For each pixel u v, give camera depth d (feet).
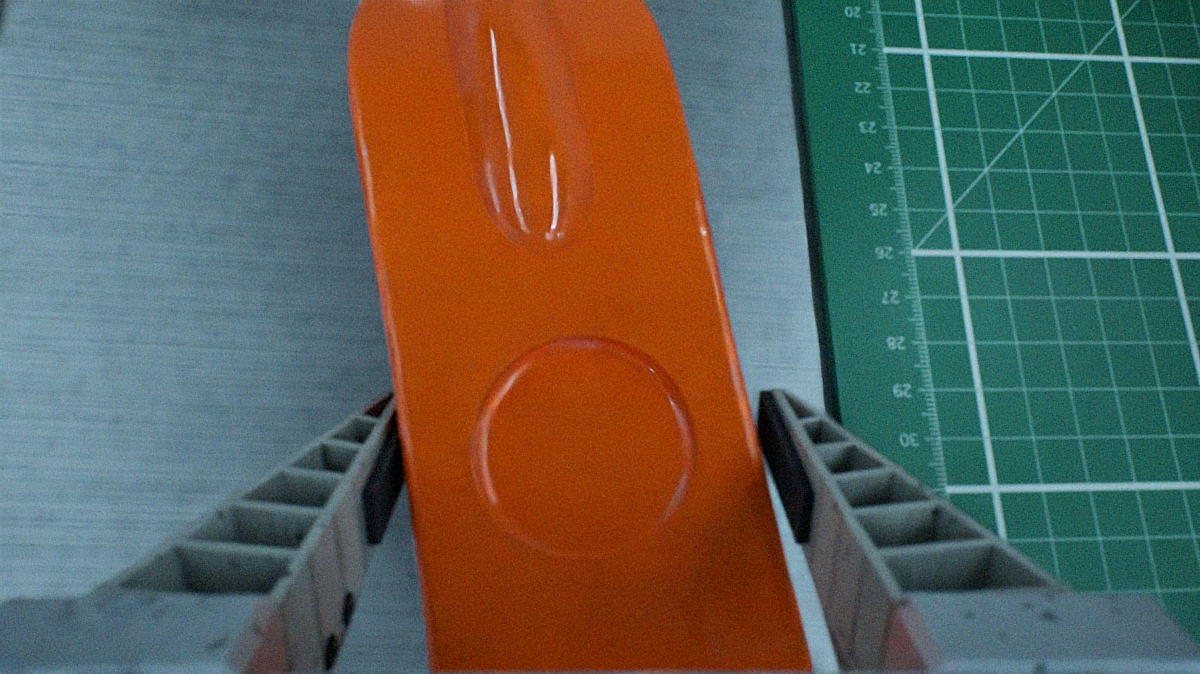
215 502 0.482
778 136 0.596
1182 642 0.253
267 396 0.502
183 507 0.479
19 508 0.469
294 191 0.541
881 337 0.549
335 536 0.338
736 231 0.571
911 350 0.549
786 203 0.581
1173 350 0.572
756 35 0.618
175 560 0.313
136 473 0.481
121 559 0.468
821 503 0.370
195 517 0.478
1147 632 0.257
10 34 0.549
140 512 0.476
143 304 0.509
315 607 0.314
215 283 0.518
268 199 0.537
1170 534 0.534
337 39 0.576
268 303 0.518
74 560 0.465
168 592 0.283
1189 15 0.657
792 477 0.397
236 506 0.340
